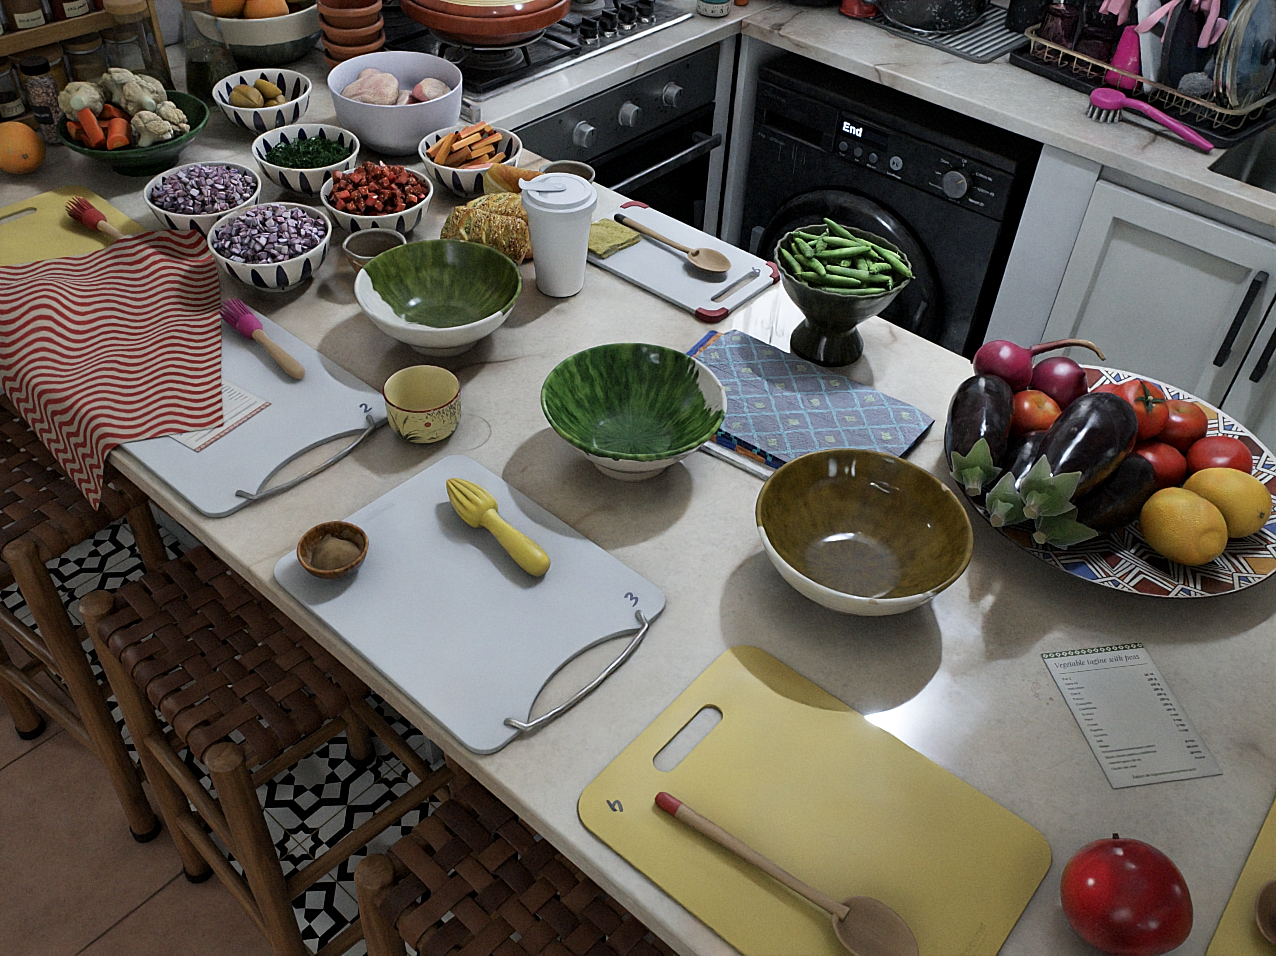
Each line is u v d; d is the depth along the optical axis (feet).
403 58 5.908
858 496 3.809
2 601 7.463
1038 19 7.288
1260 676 3.509
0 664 6.253
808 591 3.371
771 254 8.259
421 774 5.889
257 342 4.491
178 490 3.852
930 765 3.193
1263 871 2.999
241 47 6.262
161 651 5.759
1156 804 3.152
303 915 5.988
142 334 4.523
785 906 2.862
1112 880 2.677
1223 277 6.176
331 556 3.551
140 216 5.205
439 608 3.518
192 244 4.959
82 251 4.938
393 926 3.767
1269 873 2.995
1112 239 6.487
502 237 4.876
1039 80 6.878
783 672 3.413
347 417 4.177
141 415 4.117
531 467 4.061
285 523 3.795
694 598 3.635
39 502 5.078
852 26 7.387
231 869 5.442
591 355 4.158
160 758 5.098
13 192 5.309
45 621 5.049
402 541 3.723
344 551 3.572
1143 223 6.279
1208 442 3.964
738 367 4.443
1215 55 6.357
